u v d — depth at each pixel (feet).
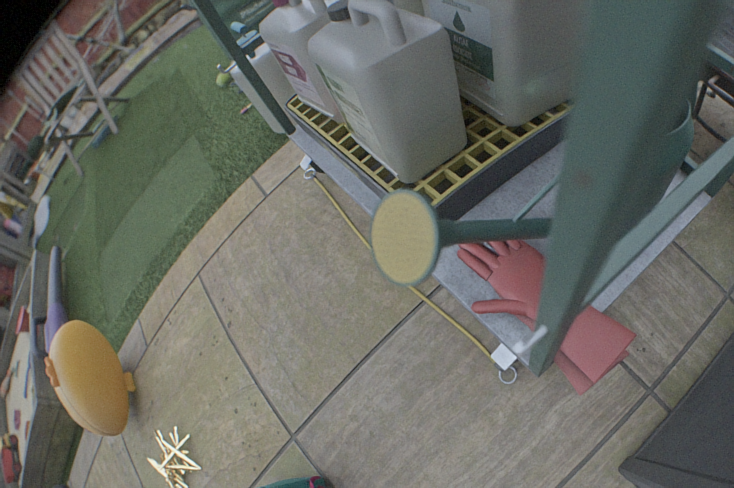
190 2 1.573
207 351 2.333
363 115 1.235
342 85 1.104
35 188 3.434
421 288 2.385
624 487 2.162
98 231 2.733
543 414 2.244
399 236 0.864
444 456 2.205
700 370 2.281
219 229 2.527
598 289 0.918
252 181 2.606
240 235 2.503
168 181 2.760
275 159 2.642
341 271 2.417
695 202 1.958
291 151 2.650
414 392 2.272
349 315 2.360
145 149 2.914
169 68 3.428
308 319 2.360
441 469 2.191
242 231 2.510
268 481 2.169
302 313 2.368
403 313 2.357
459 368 2.295
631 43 0.172
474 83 1.585
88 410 1.515
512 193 1.962
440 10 1.191
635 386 2.268
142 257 2.566
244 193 2.585
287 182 2.581
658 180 1.338
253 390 2.278
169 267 2.541
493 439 2.221
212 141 2.784
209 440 2.208
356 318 2.356
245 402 2.263
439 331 2.336
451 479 2.181
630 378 2.276
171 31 3.628
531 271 1.771
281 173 2.606
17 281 2.012
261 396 2.267
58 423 1.859
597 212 0.382
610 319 1.770
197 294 2.418
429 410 2.253
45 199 2.847
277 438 2.220
